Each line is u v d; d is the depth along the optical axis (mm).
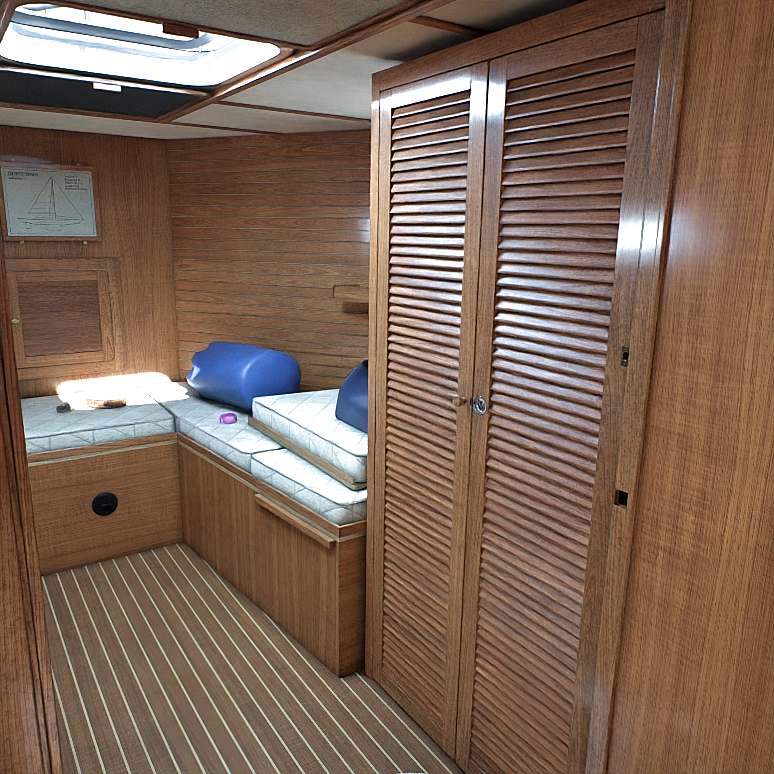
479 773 1756
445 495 1744
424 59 1604
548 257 1363
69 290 3313
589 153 1256
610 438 1276
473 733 1762
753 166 912
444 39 1570
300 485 2256
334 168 3091
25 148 3095
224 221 3394
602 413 1285
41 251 3218
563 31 1257
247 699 2091
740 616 1004
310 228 3205
